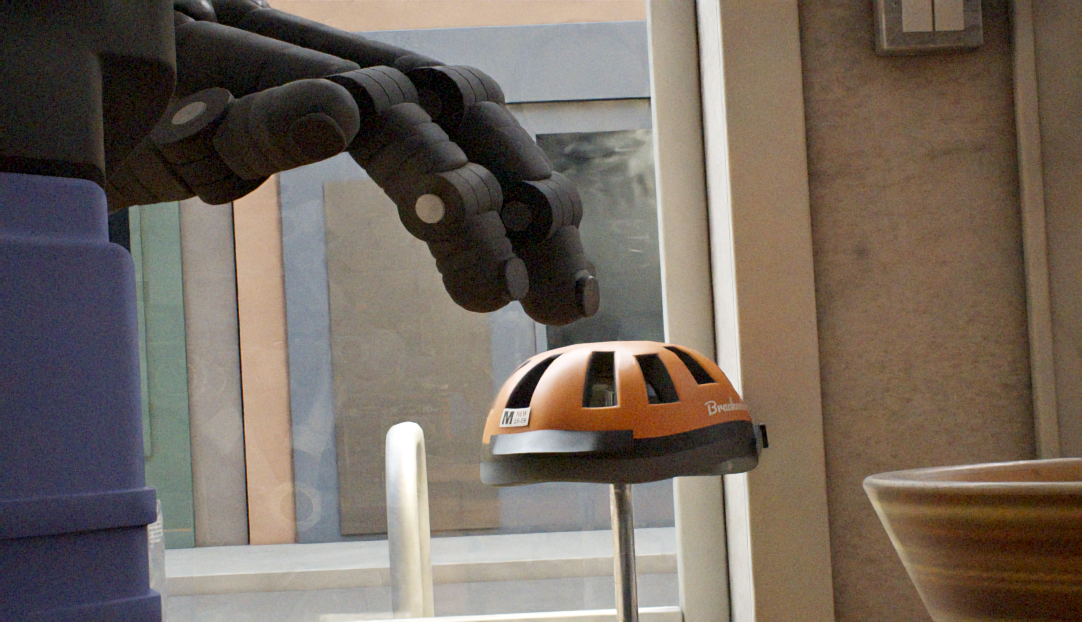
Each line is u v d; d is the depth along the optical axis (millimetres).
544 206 451
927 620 2108
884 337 2118
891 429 2115
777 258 2102
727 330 2177
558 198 455
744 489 2109
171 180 437
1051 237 2110
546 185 455
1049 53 2117
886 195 2124
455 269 438
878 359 2117
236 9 474
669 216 2293
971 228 2124
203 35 451
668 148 2296
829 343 2117
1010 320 2122
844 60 2128
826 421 2113
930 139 2127
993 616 271
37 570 103
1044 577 261
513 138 458
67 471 105
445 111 456
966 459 2115
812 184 2122
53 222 107
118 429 109
